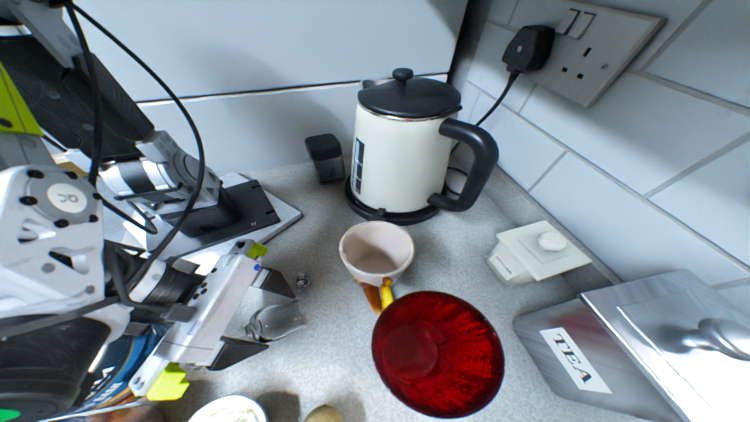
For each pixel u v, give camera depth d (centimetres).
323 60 37.7
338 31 35.0
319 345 29.0
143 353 22.8
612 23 22.3
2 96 13.0
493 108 36.5
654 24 19.9
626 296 19.2
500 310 31.8
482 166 26.6
